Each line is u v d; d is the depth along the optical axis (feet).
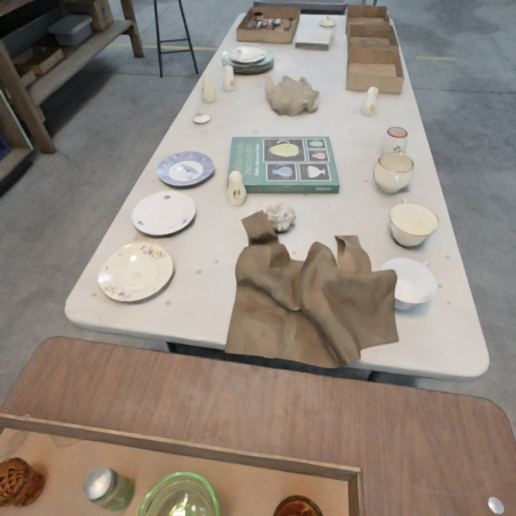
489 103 8.789
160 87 9.692
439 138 7.797
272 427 1.719
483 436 1.676
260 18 5.599
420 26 12.526
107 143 7.891
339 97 3.934
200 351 4.606
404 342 1.998
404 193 2.842
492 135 7.839
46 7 9.680
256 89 4.096
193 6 14.595
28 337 4.775
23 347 4.680
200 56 11.085
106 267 2.321
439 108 8.673
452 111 8.566
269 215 2.482
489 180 6.806
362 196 2.826
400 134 3.146
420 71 10.089
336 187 2.807
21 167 7.151
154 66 10.640
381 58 4.445
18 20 8.845
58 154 7.644
